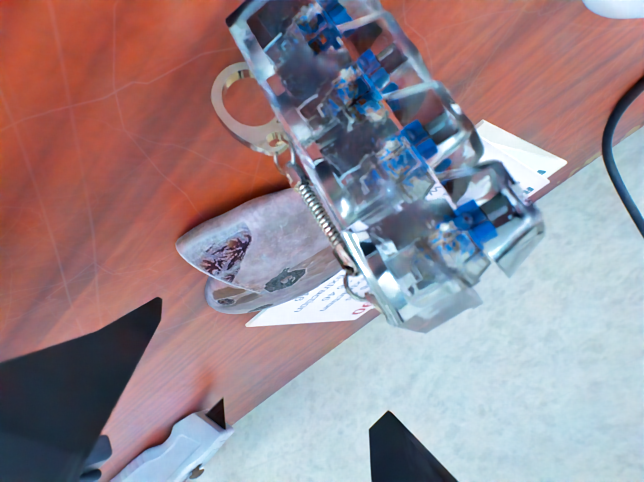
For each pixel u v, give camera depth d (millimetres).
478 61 172
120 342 103
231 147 153
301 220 174
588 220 320
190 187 161
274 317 280
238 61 128
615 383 309
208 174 159
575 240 324
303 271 204
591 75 215
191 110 135
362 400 421
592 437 316
